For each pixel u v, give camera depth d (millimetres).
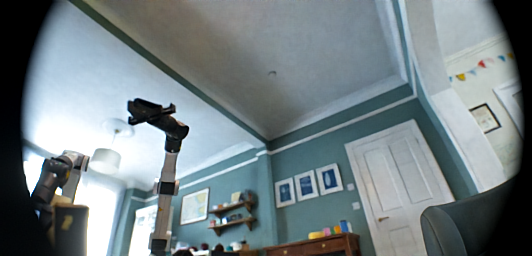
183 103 3370
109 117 3464
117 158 3342
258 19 2398
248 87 3215
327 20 2468
